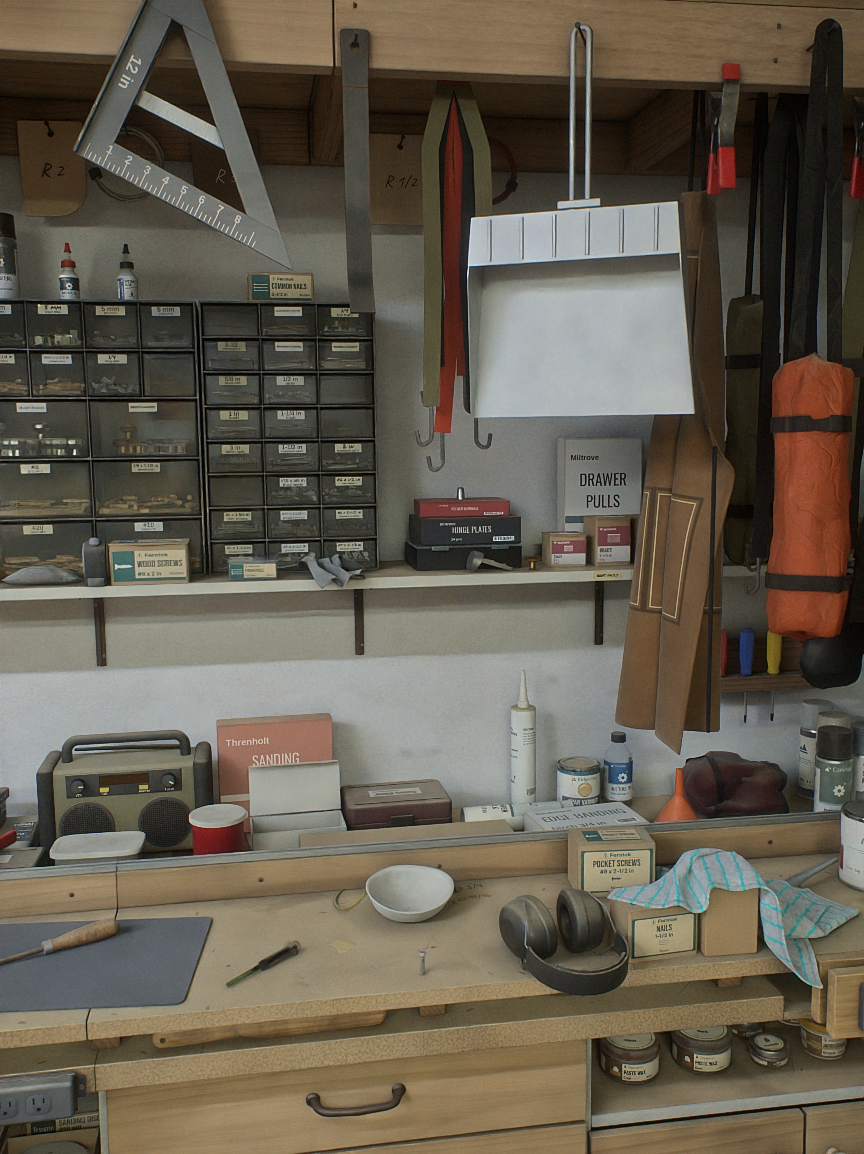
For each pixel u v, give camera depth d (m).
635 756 2.319
